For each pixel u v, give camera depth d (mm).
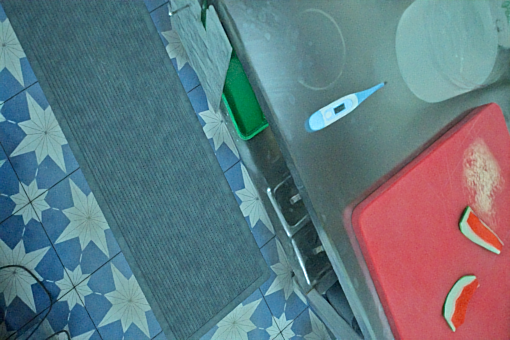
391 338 351
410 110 366
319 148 334
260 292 1069
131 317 961
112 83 963
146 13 995
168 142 1001
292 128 327
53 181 916
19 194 891
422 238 339
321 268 907
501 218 370
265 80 321
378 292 342
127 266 963
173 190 1001
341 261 338
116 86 964
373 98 353
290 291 1096
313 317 1116
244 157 867
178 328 993
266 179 881
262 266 1069
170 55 1014
